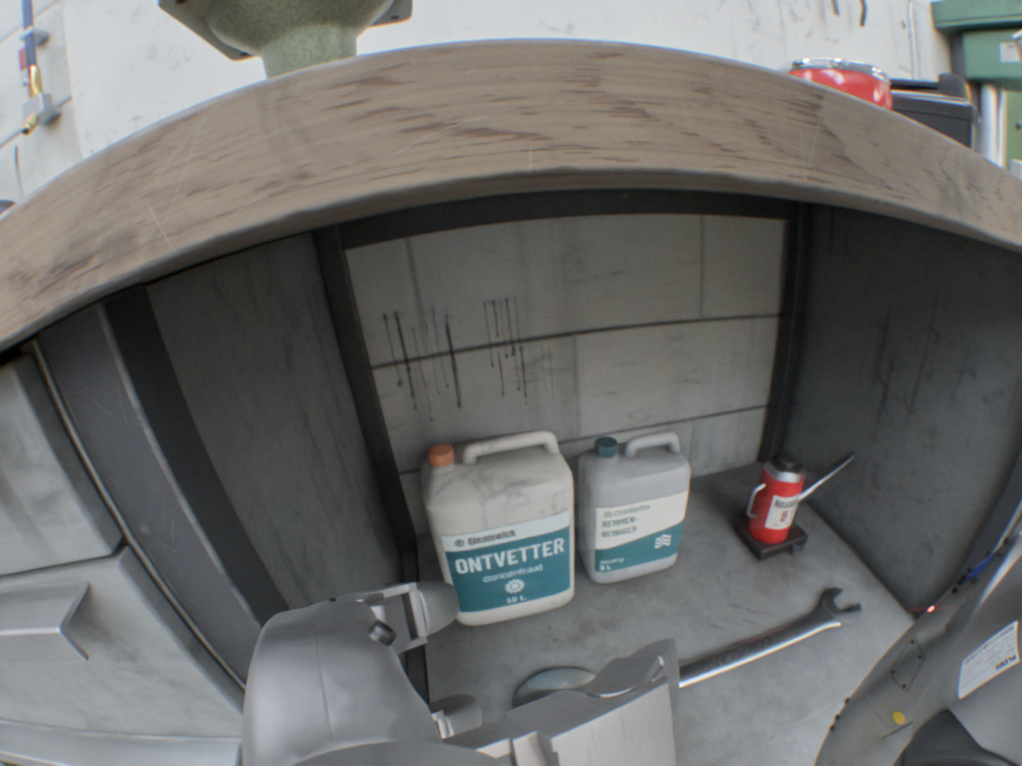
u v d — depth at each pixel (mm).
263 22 138
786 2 478
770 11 497
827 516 928
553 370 935
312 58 160
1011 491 391
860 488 801
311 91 78
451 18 512
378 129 87
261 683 76
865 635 632
